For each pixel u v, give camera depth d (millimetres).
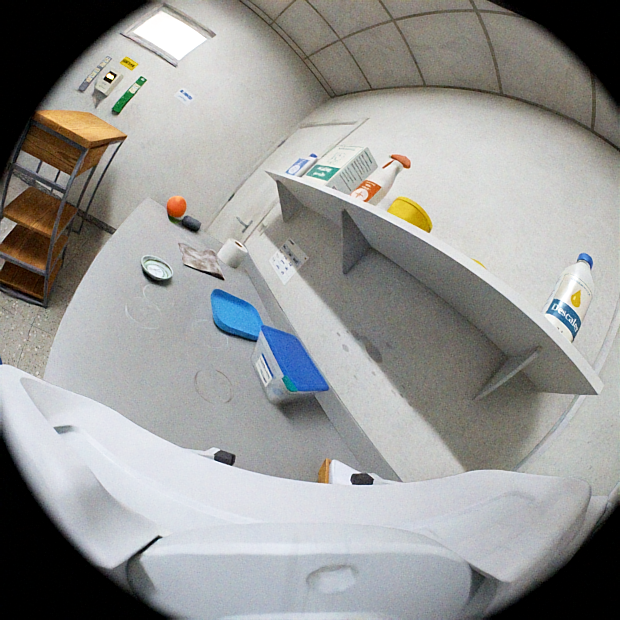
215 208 1919
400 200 433
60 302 551
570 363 144
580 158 254
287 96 1462
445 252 290
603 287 216
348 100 1361
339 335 620
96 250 1042
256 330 615
